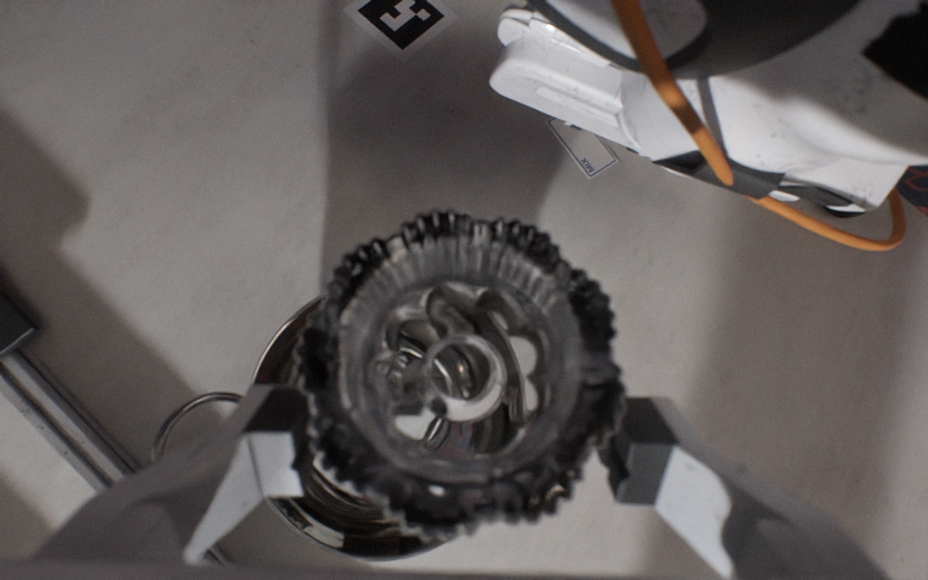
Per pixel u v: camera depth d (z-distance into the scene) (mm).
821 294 392
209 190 342
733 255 389
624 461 84
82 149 337
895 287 403
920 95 77
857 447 361
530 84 232
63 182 329
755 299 382
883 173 171
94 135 341
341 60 385
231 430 80
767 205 155
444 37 404
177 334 314
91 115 344
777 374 368
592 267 369
